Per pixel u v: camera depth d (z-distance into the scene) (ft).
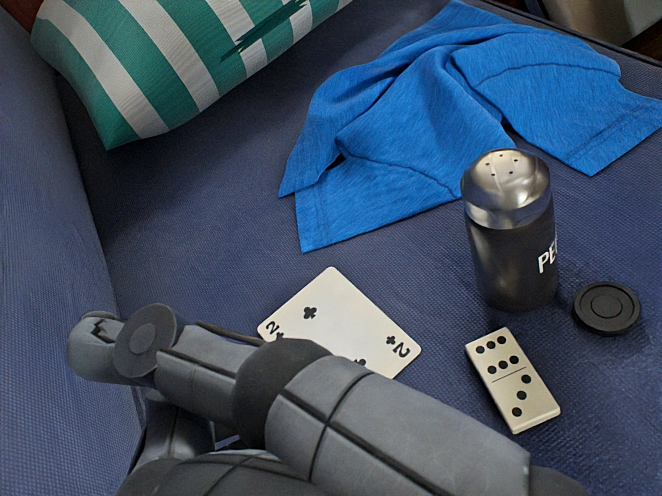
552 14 3.362
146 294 1.284
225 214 1.398
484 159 0.734
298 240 1.212
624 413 0.757
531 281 0.812
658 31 3.494
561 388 0.802
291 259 1.178
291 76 1.710
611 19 3.350
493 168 0.715
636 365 0.789
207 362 0.391
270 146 1.540
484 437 0.278
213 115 1.766
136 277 1.346
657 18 3.433
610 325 0.813
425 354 0.907
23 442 0.649
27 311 0.832
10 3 2.348
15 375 0.715
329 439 0.284
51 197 1.231
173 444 0.370
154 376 0.411
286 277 1.147
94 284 1.117
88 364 0.456
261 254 1.225
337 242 1.162
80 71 1.578
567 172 1.056
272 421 0.323
